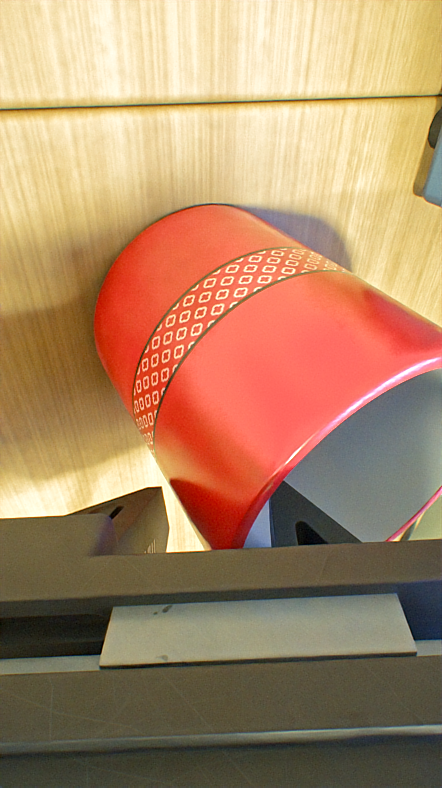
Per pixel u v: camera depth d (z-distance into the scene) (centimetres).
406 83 15.3
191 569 6.4
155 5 10.6
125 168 12.4
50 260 12.8
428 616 6.4
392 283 21.4
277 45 12.5
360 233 18.4
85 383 15.9
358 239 18.5
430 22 14.4
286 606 6.1
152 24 10.8
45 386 15.1
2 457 16.0
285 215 16.0
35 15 9.7
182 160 13.0
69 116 11.1
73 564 6.6
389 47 14.2
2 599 6.2
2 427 15.2
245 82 12.6
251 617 6.0
